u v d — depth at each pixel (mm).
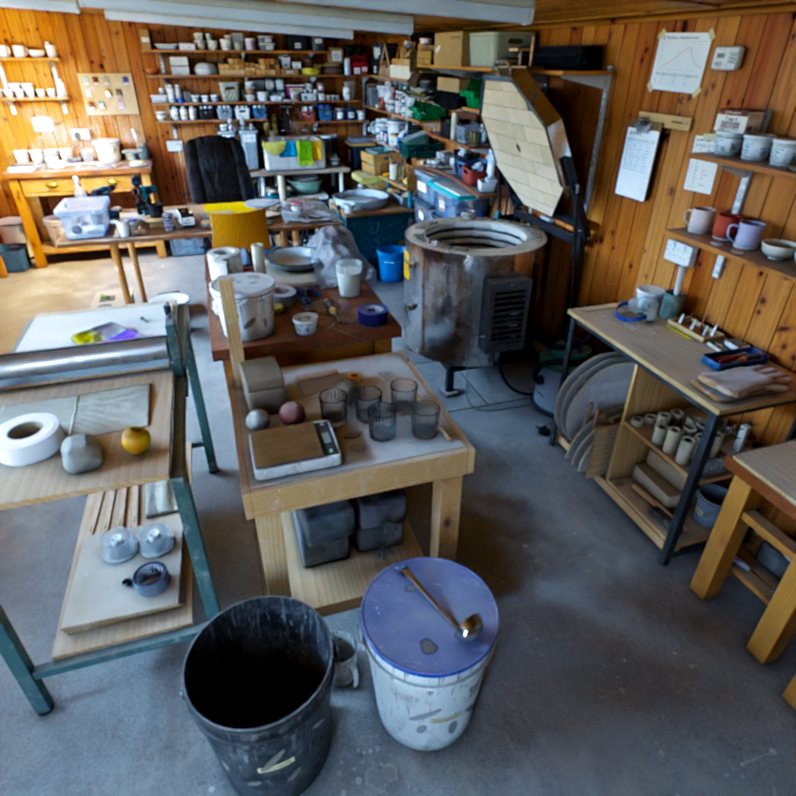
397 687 1469
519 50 3003
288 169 5544
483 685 1811
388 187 5383
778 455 1825
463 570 1658
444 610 1538
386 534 2015
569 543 2340
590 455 2525
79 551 2017
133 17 4012
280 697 1764
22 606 2058
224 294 1765
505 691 1794
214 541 2338
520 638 1957
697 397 1914
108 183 5110
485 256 2905
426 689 1413
